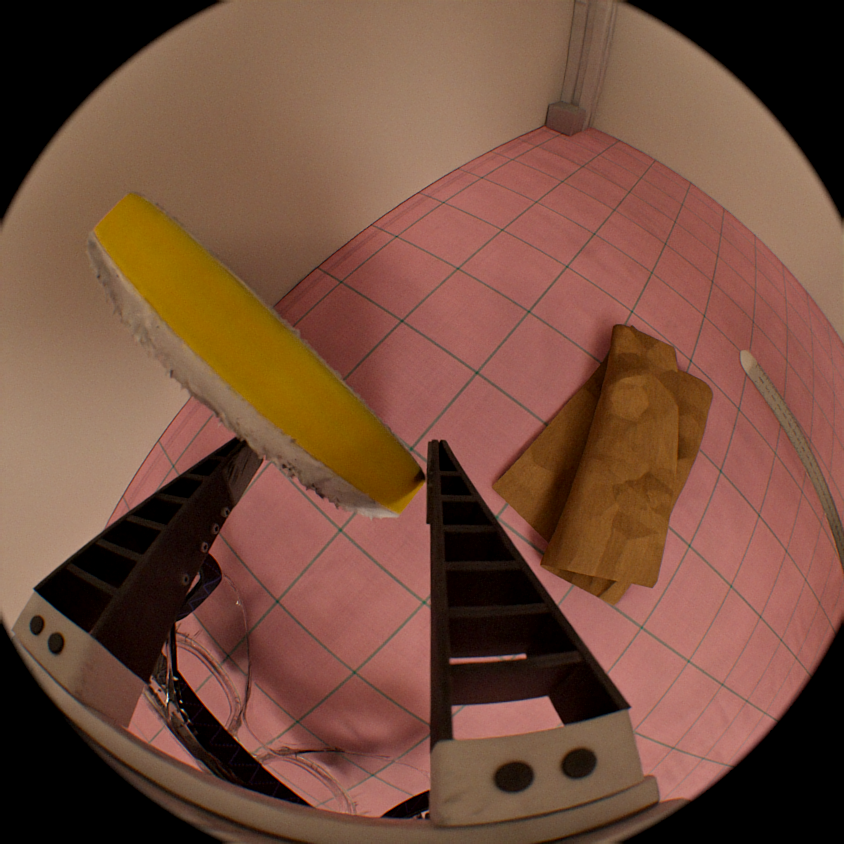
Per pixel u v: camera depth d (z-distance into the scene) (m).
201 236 0.132
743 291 0.204
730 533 0.146
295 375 0.052
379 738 0.126
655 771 0.093
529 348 0.191
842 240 0.106
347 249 0.225
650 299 0.200
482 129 0.231
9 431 0.074
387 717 0.131
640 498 0.137
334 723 0.130
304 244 0.196
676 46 0.105
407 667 0.141
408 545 0.161
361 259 0.220
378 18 0.087
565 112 0.254
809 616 0.105
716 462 0.161
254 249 0.167
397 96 0.149
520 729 0.124
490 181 0.246
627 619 0.140
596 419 0.163
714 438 0.166
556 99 0.261
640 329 0.192
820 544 0.125
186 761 0.108
